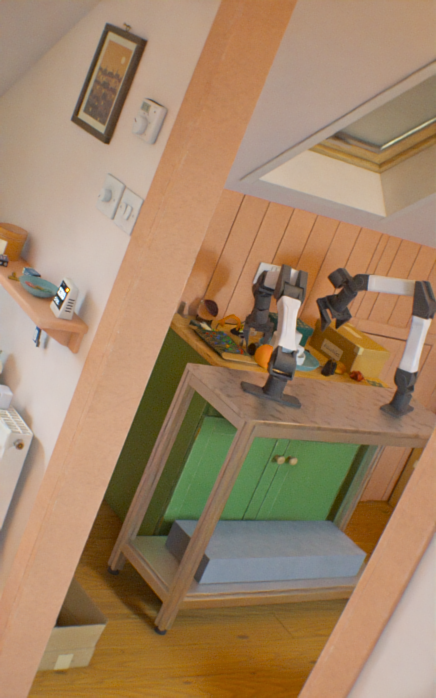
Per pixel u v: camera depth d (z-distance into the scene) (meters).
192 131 2.232
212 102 2.218
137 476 3.908
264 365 3.691
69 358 2.552
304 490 4.079
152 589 3.585
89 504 2.562
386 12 2.799
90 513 2.577
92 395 2.423
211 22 2.249
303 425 3.231
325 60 3.023
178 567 3.484
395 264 4.422
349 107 3.299
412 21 2.847
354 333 4.187
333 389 3.686
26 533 2.594
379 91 3.212
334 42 2.933
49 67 2.850
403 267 4.454
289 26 2.843
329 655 1.723
